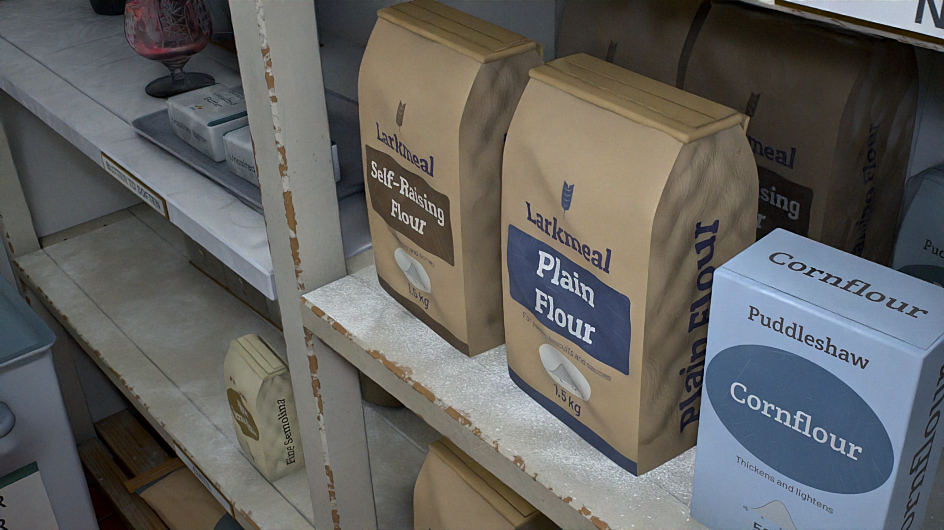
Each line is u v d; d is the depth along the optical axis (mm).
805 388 483
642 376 568
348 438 898
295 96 728
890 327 449
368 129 727
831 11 347
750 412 515
